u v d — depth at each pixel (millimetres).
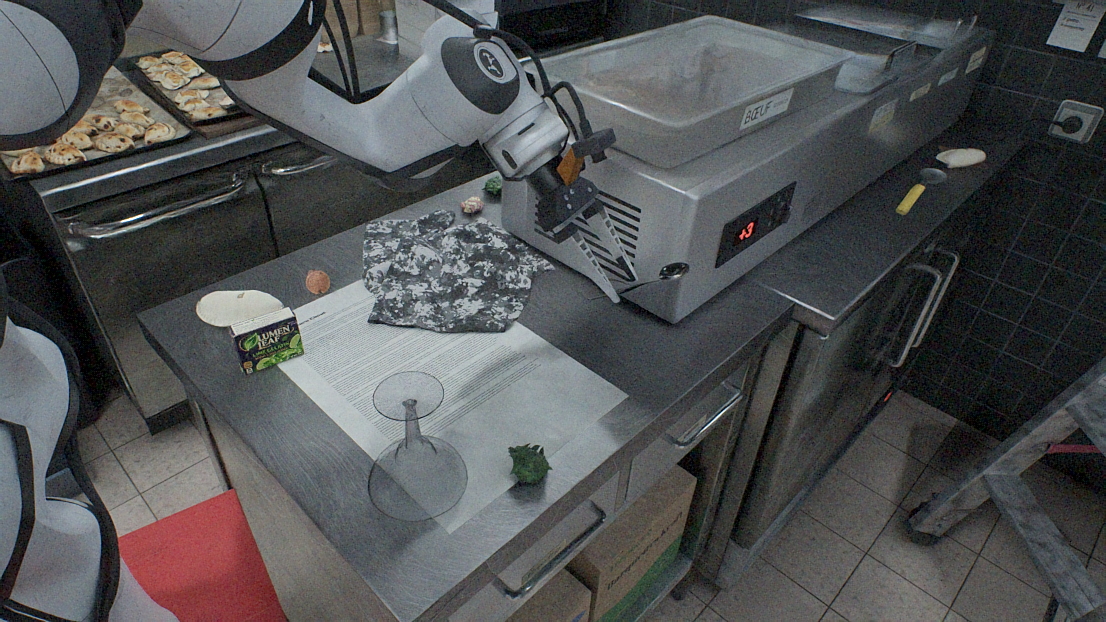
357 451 869
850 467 2038
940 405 2235
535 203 1192
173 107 1769
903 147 1553
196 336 1037
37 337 587
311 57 529
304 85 569
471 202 1347
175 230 1724
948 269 1538
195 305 1097
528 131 711
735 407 1267
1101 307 1804
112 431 2055
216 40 466
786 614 1664
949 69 1539
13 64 339
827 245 1309
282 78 530
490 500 816
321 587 1058
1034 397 2017
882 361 1629
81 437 2033
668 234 1007
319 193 1978
